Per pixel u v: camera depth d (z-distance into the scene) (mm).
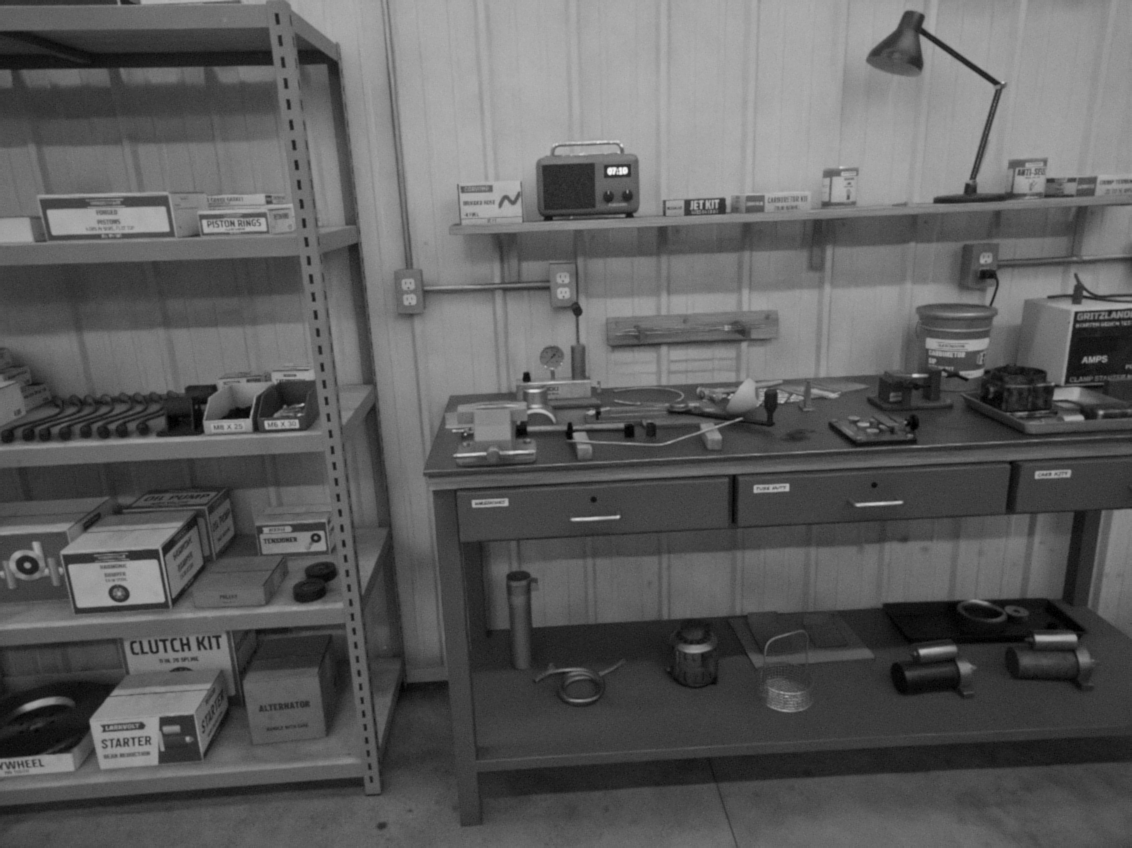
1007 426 1811
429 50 2062
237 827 1991
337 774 2050
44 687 2366
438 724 2333
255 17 1575
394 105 2059
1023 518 2502
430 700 2444
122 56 2010
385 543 2290
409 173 2131
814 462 1723
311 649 2205
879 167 2194
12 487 2321
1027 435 1745
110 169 2103
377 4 2028
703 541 2473
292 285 2204
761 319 2263
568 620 2521
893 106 2151
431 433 2324
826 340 2298
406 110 2097
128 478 2330
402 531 2416
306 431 1827
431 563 2449
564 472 1702
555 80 2095
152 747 2056
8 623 1923
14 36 1707
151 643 2223
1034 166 2062
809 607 2530
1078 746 2163
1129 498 1762
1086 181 2051
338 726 2185
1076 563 2462
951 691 2106
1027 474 1736
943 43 1986
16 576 1998
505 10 2045
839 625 2417
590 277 2237
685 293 2262
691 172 2171
